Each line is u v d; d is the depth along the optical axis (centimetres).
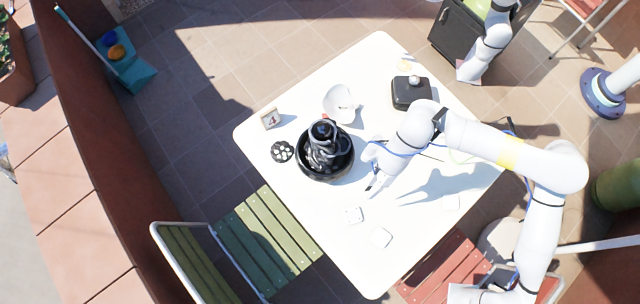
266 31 228.6
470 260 135.8
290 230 138.6
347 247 108.5
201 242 178.0
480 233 182.8
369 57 134.4
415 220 112.1
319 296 170.5
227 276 172.3
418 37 231.1
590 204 191.4
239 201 186.9
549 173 55.2
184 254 105.7
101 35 226.9
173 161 193.7
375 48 136.1
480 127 61.6
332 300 170.0
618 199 168.0
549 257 62.8
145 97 208.3
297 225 139.4
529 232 64.3
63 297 82.1
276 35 227.5
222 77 214.6
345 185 115.7
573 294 162.7
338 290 171.9
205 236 179.3
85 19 206.2
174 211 175.7
